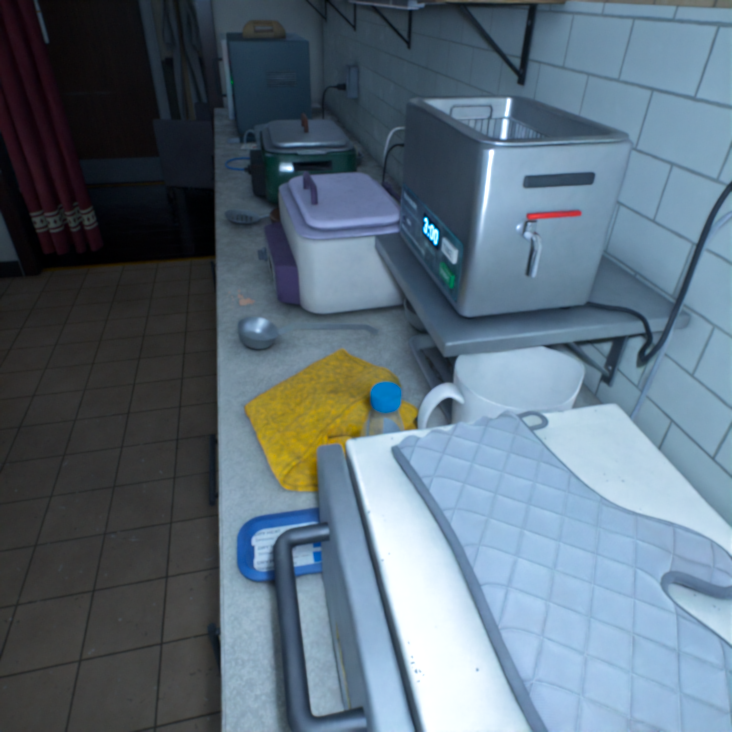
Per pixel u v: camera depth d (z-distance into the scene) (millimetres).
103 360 2513
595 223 600
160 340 2662
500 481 398
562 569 338
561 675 286
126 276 3237
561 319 662
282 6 2761
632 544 355
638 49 712
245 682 517
